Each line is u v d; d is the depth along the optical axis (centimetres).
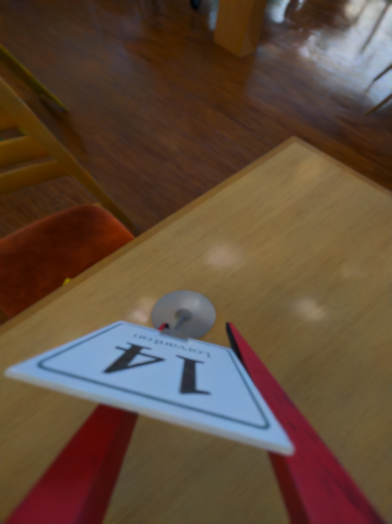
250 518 13.0
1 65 122.1
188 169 103.6
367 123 112.0
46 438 14.0
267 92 117.6
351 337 15.8
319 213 18.6
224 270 17.2
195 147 107.2
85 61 123.4
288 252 17.6
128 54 125.2
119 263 17.3
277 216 18.5
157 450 13.9
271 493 13.3
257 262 17.4
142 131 109.7
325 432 14.2
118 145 107.2
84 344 5.4
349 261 17.4
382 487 13.4
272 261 17.4
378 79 118.4
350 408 14.6
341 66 123.4
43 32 130.0
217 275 17.1
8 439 14.0
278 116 113.0
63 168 37.4
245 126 111.0
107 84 118.6
